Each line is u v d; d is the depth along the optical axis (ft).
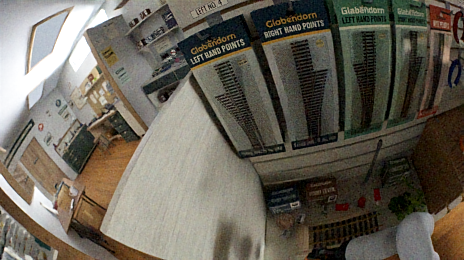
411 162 1.508
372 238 0.659
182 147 0.876
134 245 0.434
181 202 0.763
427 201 0.944
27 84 3.454
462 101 0.634
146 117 7.504
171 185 0.733
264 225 1.950
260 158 1.851
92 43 4.518
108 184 7.630
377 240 0.600
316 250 1.026
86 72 8.523
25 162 5.186
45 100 8.256
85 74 8.646
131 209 0.490
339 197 1.855
